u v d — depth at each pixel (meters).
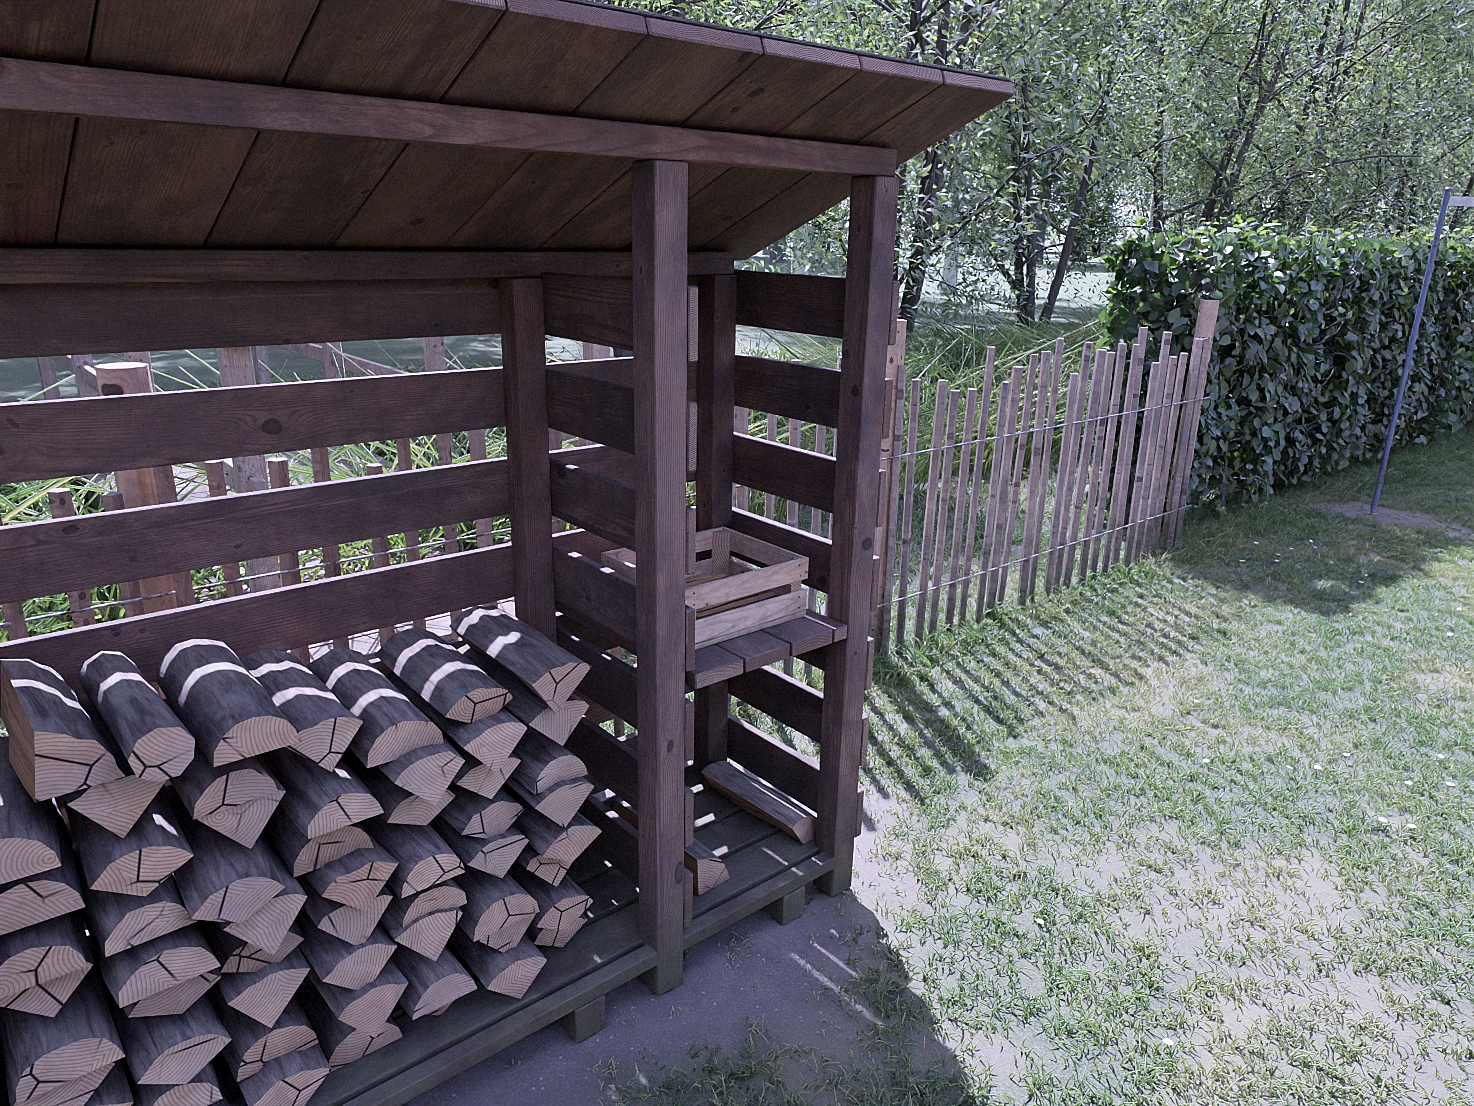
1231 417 4.722
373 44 1.053
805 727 2.152
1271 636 3.524
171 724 1.215
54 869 1.225
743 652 1.767
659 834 1.711
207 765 1.322
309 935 1.499
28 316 1.356
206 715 1.299
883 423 1.821
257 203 1.352
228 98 1.038
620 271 1.876
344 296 1.614
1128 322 4.545
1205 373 4.281
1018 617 3.631
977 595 3.556
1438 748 2.777
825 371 1.908
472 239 1.663
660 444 1.501
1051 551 3.775
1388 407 6.117
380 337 1.668
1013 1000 1.825
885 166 1.673
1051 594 3.848
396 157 1.325
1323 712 2.970
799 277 1.915
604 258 1.847
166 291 1.452
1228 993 1.855
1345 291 5.193
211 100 1.029
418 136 1.170
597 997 1.716
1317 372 5.149
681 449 1.530
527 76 1.189
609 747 1.904
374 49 1.063
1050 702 2.998
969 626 3.477
